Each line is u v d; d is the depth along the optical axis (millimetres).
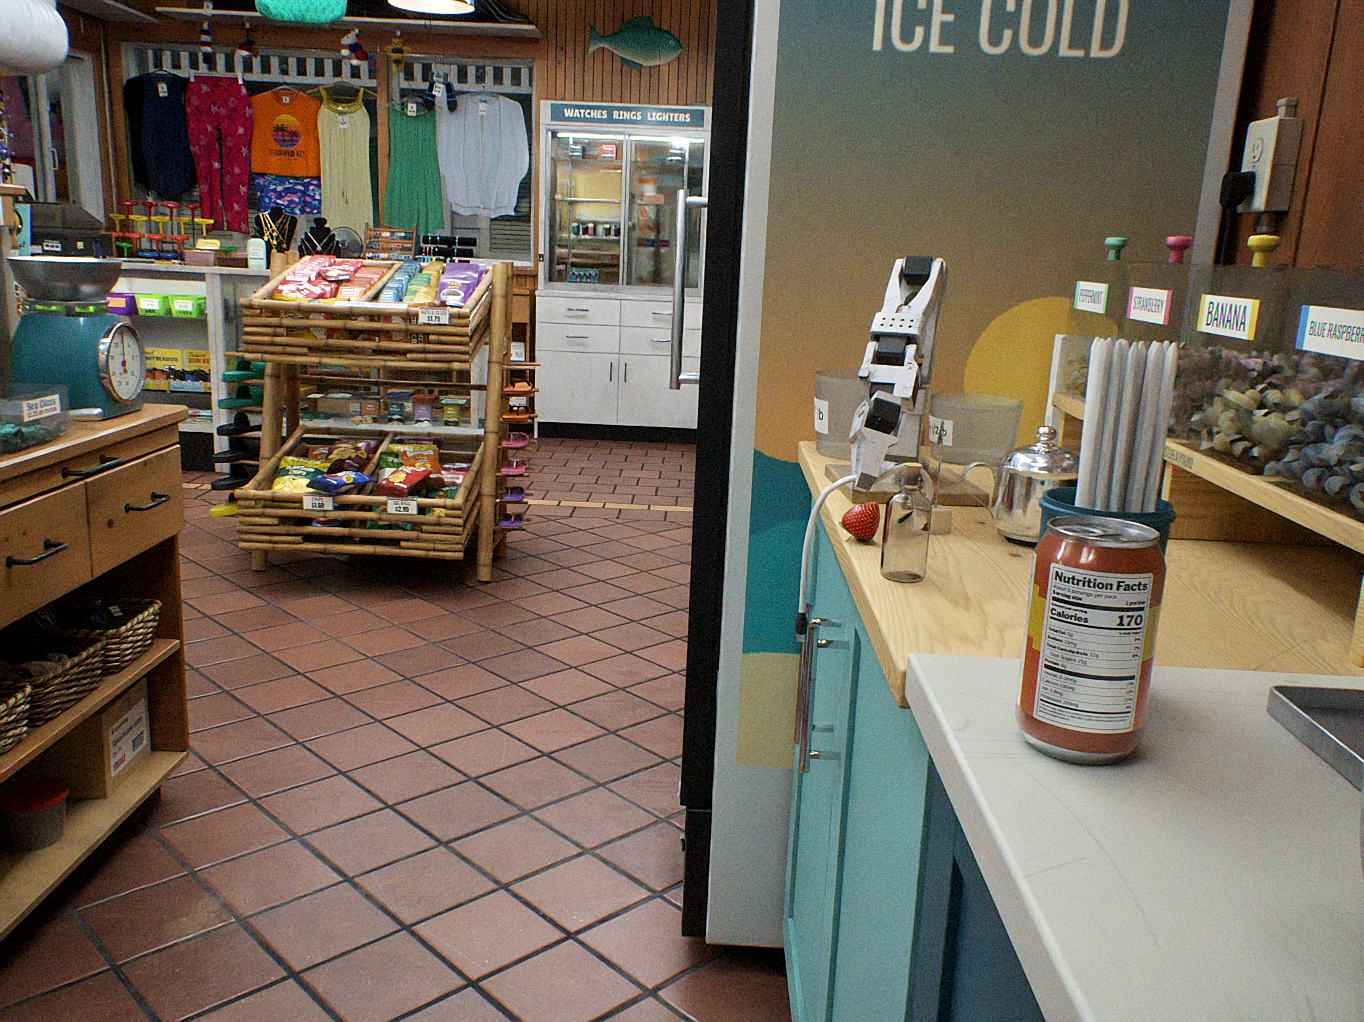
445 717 2930
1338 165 1426
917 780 856
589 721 2945
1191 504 1206
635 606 3872
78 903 2089
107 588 2386
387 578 4066
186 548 4334
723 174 1673
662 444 6950
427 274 4125
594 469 6115
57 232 5460
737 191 1686
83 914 2057
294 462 3933
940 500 1323
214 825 2369
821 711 1561
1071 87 1630
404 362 3799
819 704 1589
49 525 1870
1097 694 603
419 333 3809
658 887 2205
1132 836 547
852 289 1699
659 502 5414
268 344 3918
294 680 3128
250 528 3818
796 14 1619
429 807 2473
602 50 6759
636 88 6799
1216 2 1601
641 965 1969
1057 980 447
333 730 2830
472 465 4054
